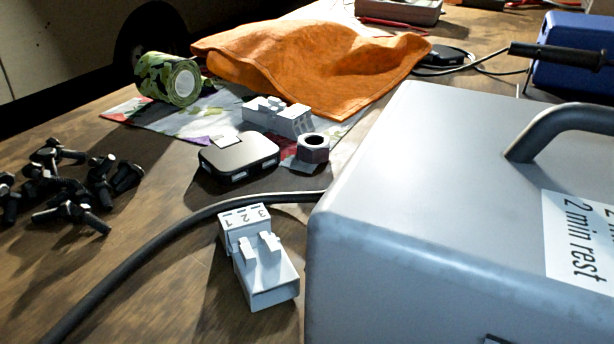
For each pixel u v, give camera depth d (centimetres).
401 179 16.4
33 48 174.3
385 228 13.9
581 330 11.8
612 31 47.6
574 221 14.3
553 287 12.0
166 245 28.2
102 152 38.3
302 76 50.8
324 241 14.4
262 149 36.5
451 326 13.9
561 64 51.1
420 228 13.9
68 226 29.6
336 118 44.4
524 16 90.8
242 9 311.0
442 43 71.4
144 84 44.6
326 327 17.0
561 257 12.8
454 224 14.1
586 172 17.1
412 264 13.3
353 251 14.1
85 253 27.4
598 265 12.6
